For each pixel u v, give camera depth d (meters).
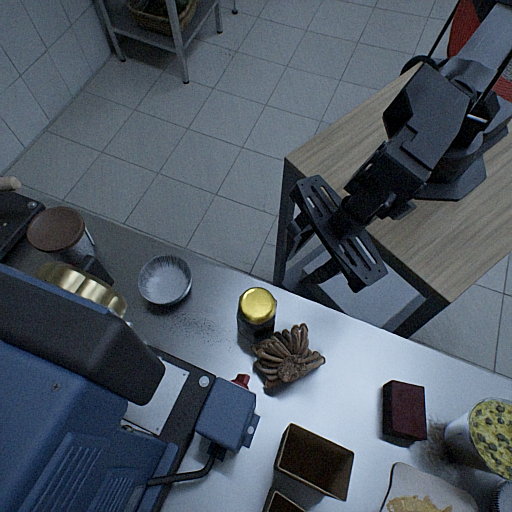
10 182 0.734
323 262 1.414
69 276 0.362
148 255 0.808
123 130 2.086
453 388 0.679
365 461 0.628
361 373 0.689
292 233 0.482
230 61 2.339
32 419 0.271
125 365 0.328
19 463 0.260
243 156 1.997
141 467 0.515
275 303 0.641
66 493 0.309
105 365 0.294
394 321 1.411
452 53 1.957
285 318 0.738
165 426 0.623
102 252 0.813
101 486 0.399
